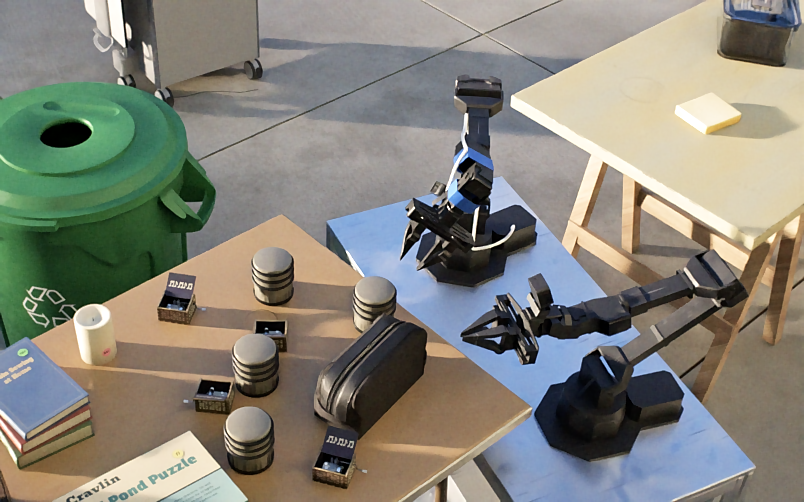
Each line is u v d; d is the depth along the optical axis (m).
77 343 2.256
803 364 3.348
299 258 2.480
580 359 2.431
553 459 2.220
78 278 2.762
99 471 2.017
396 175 3.969
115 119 2.840
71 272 2.746
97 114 2.866
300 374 2.220
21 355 2.107
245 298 2.377
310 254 2.492
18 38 4.579
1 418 2.018
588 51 4.677
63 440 2.041
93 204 2.632
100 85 2.975
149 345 2.261
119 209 2.647
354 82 4.416
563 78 3.063
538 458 2.220
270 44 4.610
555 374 2.394
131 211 2.677
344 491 2.010
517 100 2.979
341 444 2.028
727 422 3.163
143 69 4.228
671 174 2.751
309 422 2.128
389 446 2.092
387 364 2.074
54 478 2.000
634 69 3.117
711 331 3.121
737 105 3.004
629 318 2.065
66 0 4.833
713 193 2.701
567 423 2.246
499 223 2.683
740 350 3.383
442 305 2.541
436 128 4.199
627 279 3.605
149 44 4.089
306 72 4.457
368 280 2.290
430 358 2.268
